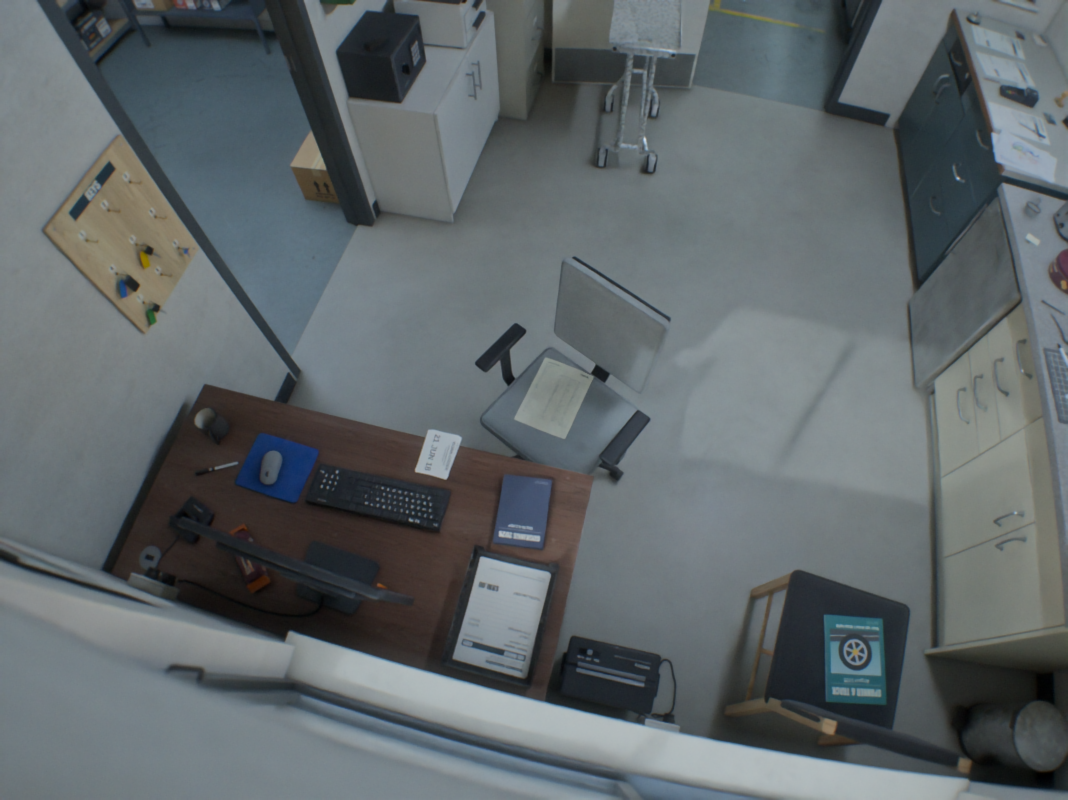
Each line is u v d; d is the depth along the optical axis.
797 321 3.049
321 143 2.803
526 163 3.547
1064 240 2.189
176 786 0.174
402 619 1.672
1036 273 2.099
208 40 4.205
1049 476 1.808
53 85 1.272
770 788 1.210
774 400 2.834
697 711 2.204
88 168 1.447
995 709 2.012
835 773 1.221
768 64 4.094
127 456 1.824
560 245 3.252
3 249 1.254
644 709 1.889
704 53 4.129
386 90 2.637
